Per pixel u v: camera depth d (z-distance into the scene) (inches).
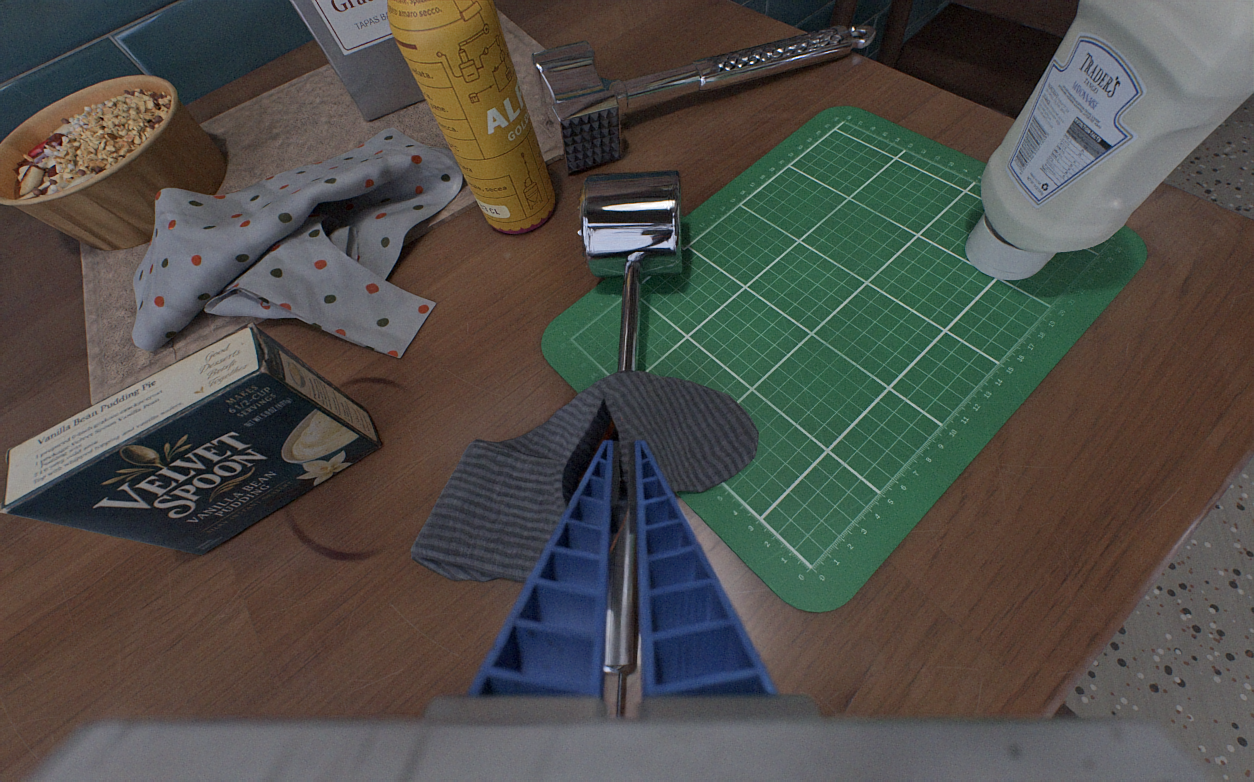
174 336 13.60
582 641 3.23
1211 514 34.19
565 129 13.39
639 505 4.61
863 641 8.33
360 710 8.84
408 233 14.31
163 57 18.81
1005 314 10.68
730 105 15.37
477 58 9.91
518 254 13.58
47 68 17.26
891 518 9.06
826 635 8.44
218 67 19.96
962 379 10.12
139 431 7.96
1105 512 8.76
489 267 13.49
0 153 15.12
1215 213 11.31
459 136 11.23
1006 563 8.59
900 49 33.65
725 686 2.96
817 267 11.91
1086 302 10.56
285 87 19.13
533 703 2.72
